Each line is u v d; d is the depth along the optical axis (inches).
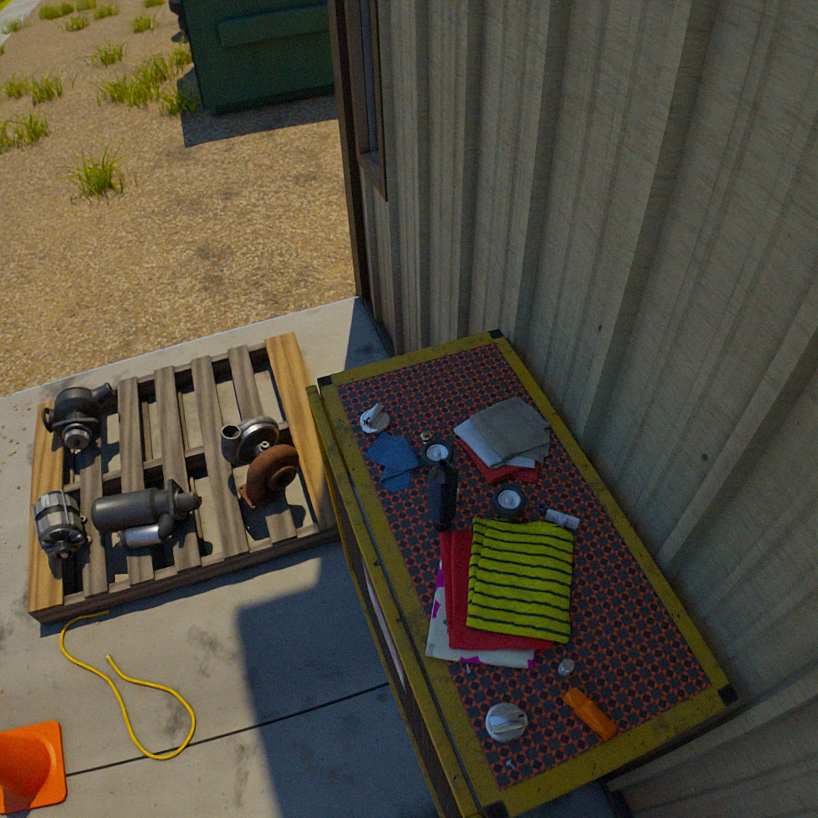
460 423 47.72
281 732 65.70
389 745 64.77
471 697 33.61
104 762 62.02
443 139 58.30
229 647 72.84
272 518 80.52
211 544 83.00
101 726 65.01
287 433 92.86
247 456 82.60
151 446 94.57
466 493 43.36
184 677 69.94
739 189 25.42
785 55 20.35
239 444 80.44
